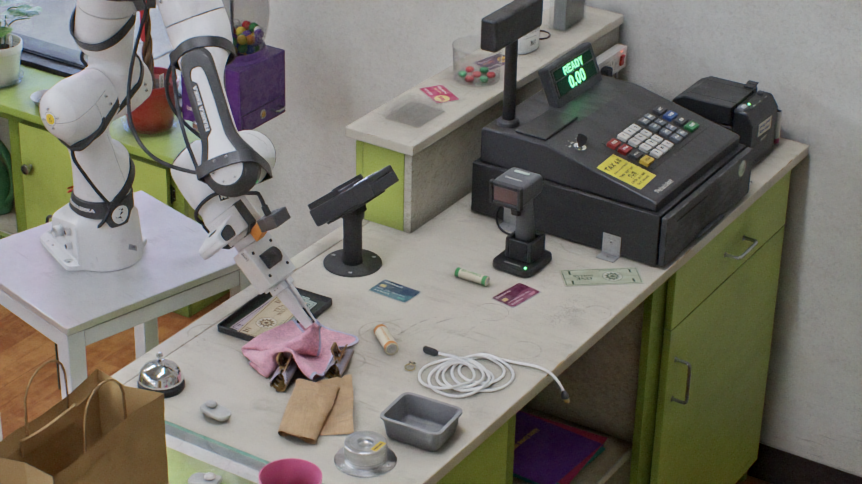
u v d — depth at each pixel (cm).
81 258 373.7
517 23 385.2
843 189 440.6
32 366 522.8
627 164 388.7
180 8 334.3
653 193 381.7
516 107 404.6
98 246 372.9
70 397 271.1
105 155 364.5
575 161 386.1
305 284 374.9
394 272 380.1
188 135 536.7
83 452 277.7
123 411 275.1
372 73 502.4
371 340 356.7
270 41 517.1
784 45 435.0
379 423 332.0
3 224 585.8
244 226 340.9
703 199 391.8
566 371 415.2
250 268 342.3
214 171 330.7
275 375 339.8
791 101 439.4
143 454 270.6
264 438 326.9
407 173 389.1
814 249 450.8
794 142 439.8
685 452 427.8
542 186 375.5
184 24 334.6
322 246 389.1
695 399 424.2
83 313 359.8
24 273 372.9
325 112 516.0
